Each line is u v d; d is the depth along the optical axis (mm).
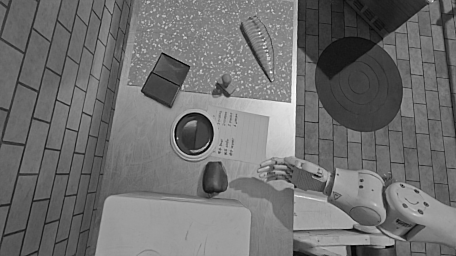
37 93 452
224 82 684
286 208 694
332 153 1495
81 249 652
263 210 689
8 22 381
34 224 473
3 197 398
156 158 698
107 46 701
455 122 1593
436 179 1506
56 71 498
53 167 514
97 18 635
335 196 513
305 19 1673
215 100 745
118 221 484
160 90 722
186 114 708
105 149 742
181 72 749
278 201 697
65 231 574
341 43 1654
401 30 1708
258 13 813
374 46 1665
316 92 1569
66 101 538
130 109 722
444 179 1509
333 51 1637
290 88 767
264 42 769
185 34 780
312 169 502
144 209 491
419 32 1714
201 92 744
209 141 708
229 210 502
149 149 702
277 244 673
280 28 807
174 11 794
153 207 493
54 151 512
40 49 451
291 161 519
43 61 461
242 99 751
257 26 777
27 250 460
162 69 747
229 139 722
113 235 478
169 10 793
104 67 693
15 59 399
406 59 1663
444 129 1577
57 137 518
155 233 484
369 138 1530
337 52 1638
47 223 510
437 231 454
